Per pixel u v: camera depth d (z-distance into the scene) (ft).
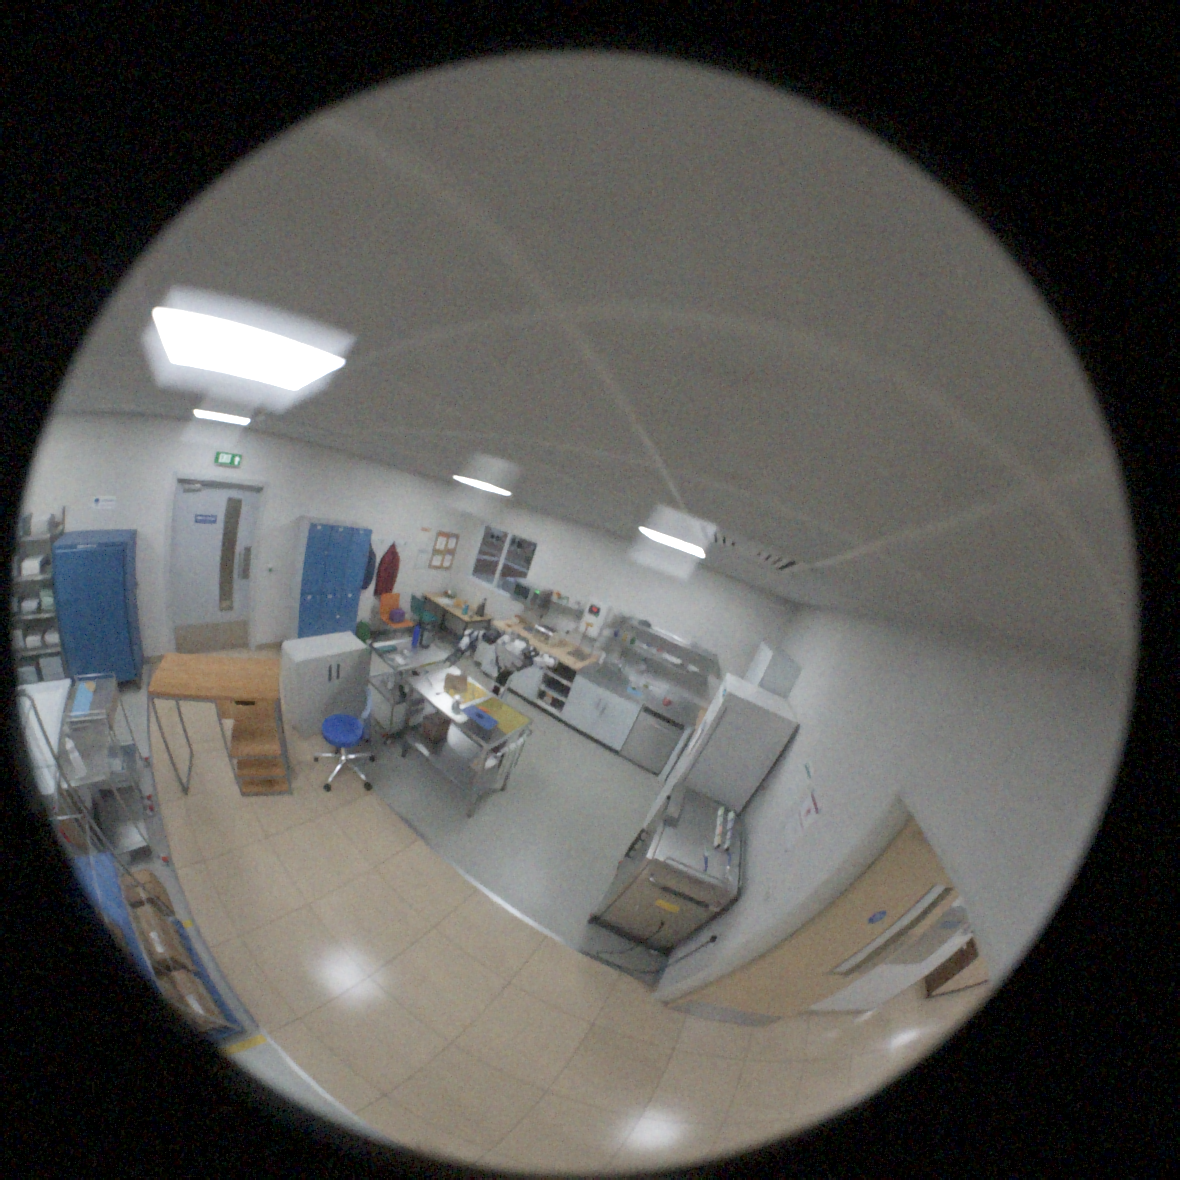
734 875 4.452
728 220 0.308
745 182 0.171
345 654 8.345
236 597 8.383
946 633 2.360
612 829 9.130
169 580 5.297
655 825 5.999
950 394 0.354
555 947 4.738
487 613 18.332
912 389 0.465
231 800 4.093
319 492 10.118
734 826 5.915
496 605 18.016
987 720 1.234
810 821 3.844
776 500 2.217
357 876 4.634
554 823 8.741
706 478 2.511
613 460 3.079
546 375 1.593
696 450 2.003
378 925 3.775
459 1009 2.637
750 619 12.538
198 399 2.217
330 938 2.888
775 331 0.635
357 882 4.493
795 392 0.898
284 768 5.286
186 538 5.676
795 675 8.301
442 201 0.340
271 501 8.372
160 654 5.181
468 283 0.799
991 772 0.929
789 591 8.535
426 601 18.173
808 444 1.211
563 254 0.600
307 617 10.401
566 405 1.998
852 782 3.322
